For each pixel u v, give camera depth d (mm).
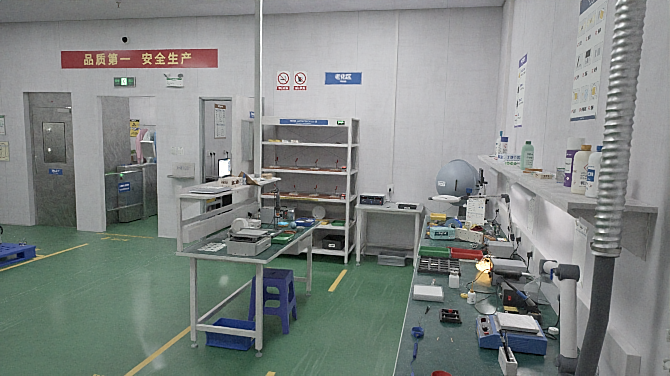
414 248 5584
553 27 2884
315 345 3583
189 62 6592
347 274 5406
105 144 7600
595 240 1352
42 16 6729
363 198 5807
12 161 7496
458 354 1892
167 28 6612
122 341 3566
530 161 2800
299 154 6387
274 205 6500
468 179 5291
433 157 5984
